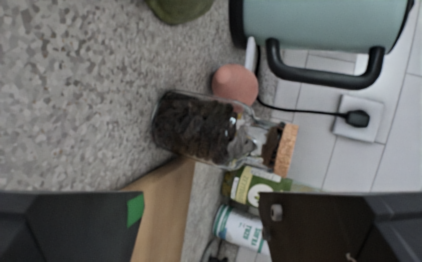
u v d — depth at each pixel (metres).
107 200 0.081
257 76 0.562
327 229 0.059
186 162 0.293
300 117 0.569
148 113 0.227
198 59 0.291
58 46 0.131
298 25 0.324
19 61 0.114
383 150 0.512
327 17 0.304
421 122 0.476
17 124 0.121
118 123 0.193
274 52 0.350
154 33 0.205
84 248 0.064
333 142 0.549
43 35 0.122
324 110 0.548
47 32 0.123
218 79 0.311
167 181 0.258
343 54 0.517
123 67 0.183
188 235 0.414
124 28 0.173
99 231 0.074
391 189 0.514
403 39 0.468
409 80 0.475
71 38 0.137
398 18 0.276
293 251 0.081
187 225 0.397
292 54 0.557
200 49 0.290
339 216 0.054
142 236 0.236
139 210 0.122
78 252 0.060
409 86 0.477
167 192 0.264
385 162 0.513
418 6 0.447
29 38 0.115
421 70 0.463
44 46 0.124
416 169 0.490
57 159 0.149
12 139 0.120
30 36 0.116
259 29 0.351
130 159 0.218
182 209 0.315
